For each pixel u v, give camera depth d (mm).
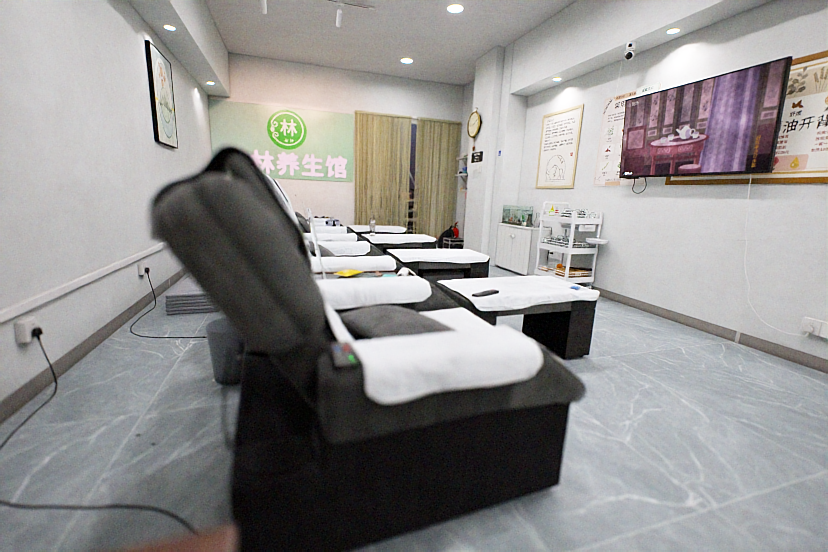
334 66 5660
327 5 3814
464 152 6446
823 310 2143
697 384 1938
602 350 2334
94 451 1279
